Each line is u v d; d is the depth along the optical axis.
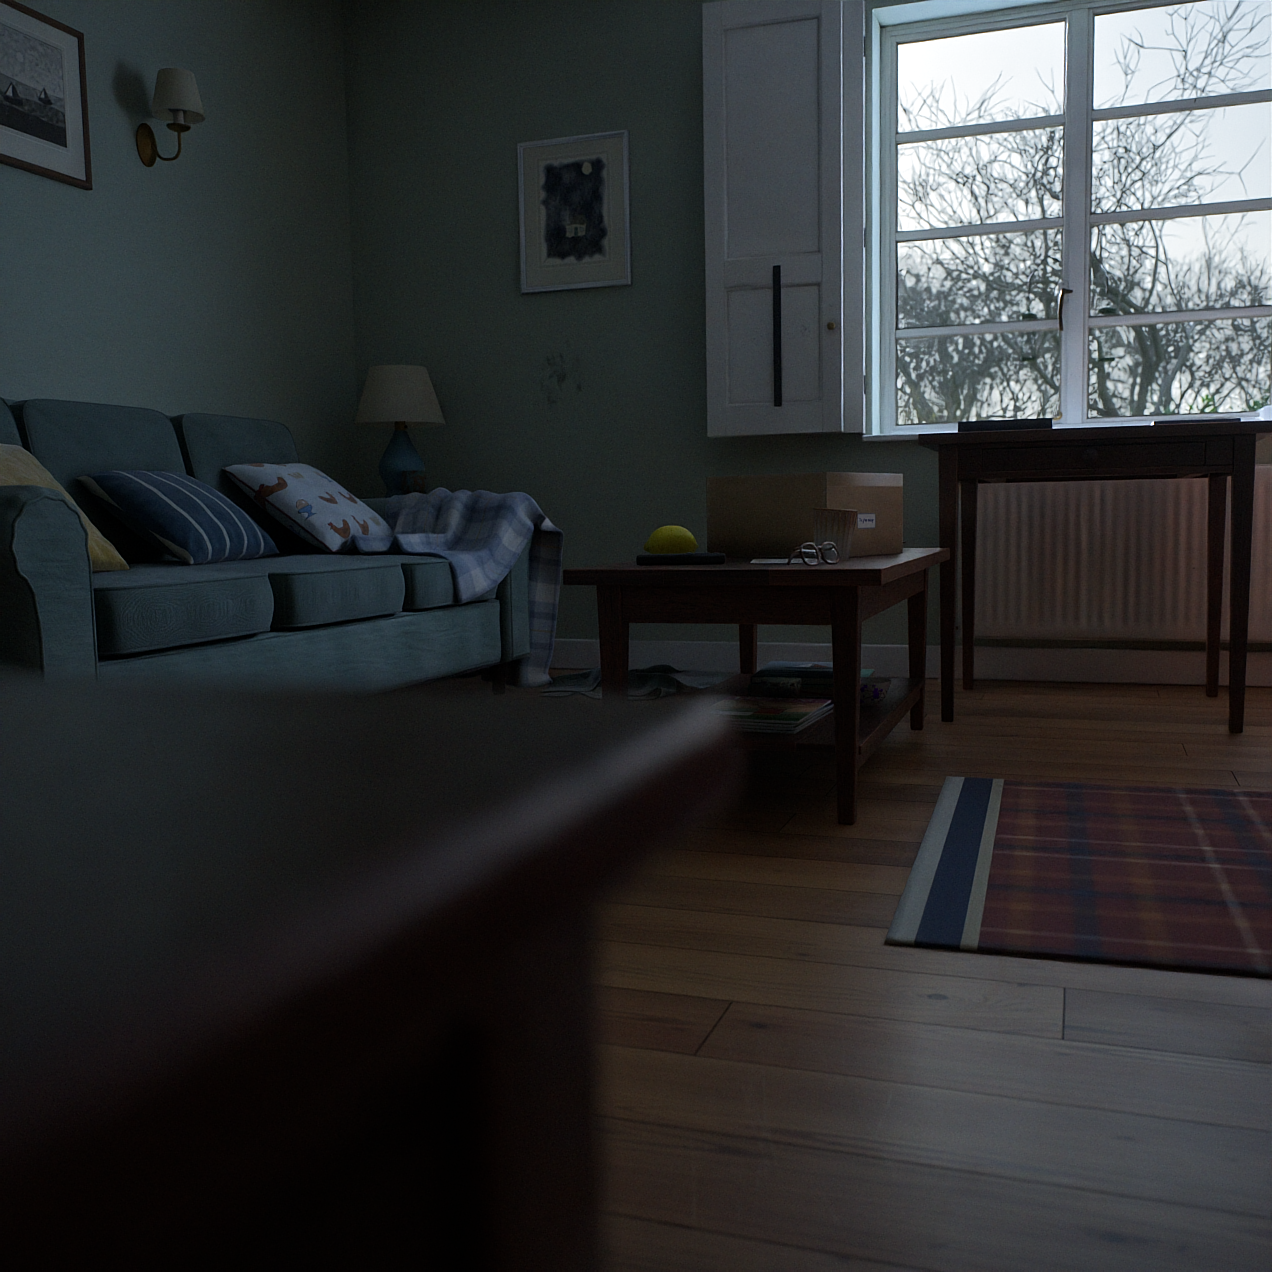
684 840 2.060
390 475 4.233
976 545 3.696
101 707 0.228
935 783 2.455
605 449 4.287
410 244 4.460
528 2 4.227
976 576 3.848
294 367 4.229
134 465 3.105
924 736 2.966
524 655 3.751
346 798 0.150
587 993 0.211
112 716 0.217
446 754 0.177
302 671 2.700
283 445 3.736
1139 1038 1.262
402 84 4.411
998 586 3.829
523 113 4.271
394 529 3.733
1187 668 3.722
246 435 3.567
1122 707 3.341
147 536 2.887
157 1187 0.084
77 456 2.937
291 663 2.663
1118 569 3.710
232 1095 0.091
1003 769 2.575
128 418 3.135
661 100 4.107
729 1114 1.118
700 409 4.162
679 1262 0.898
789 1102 1.139
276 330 4.132
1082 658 3.818
